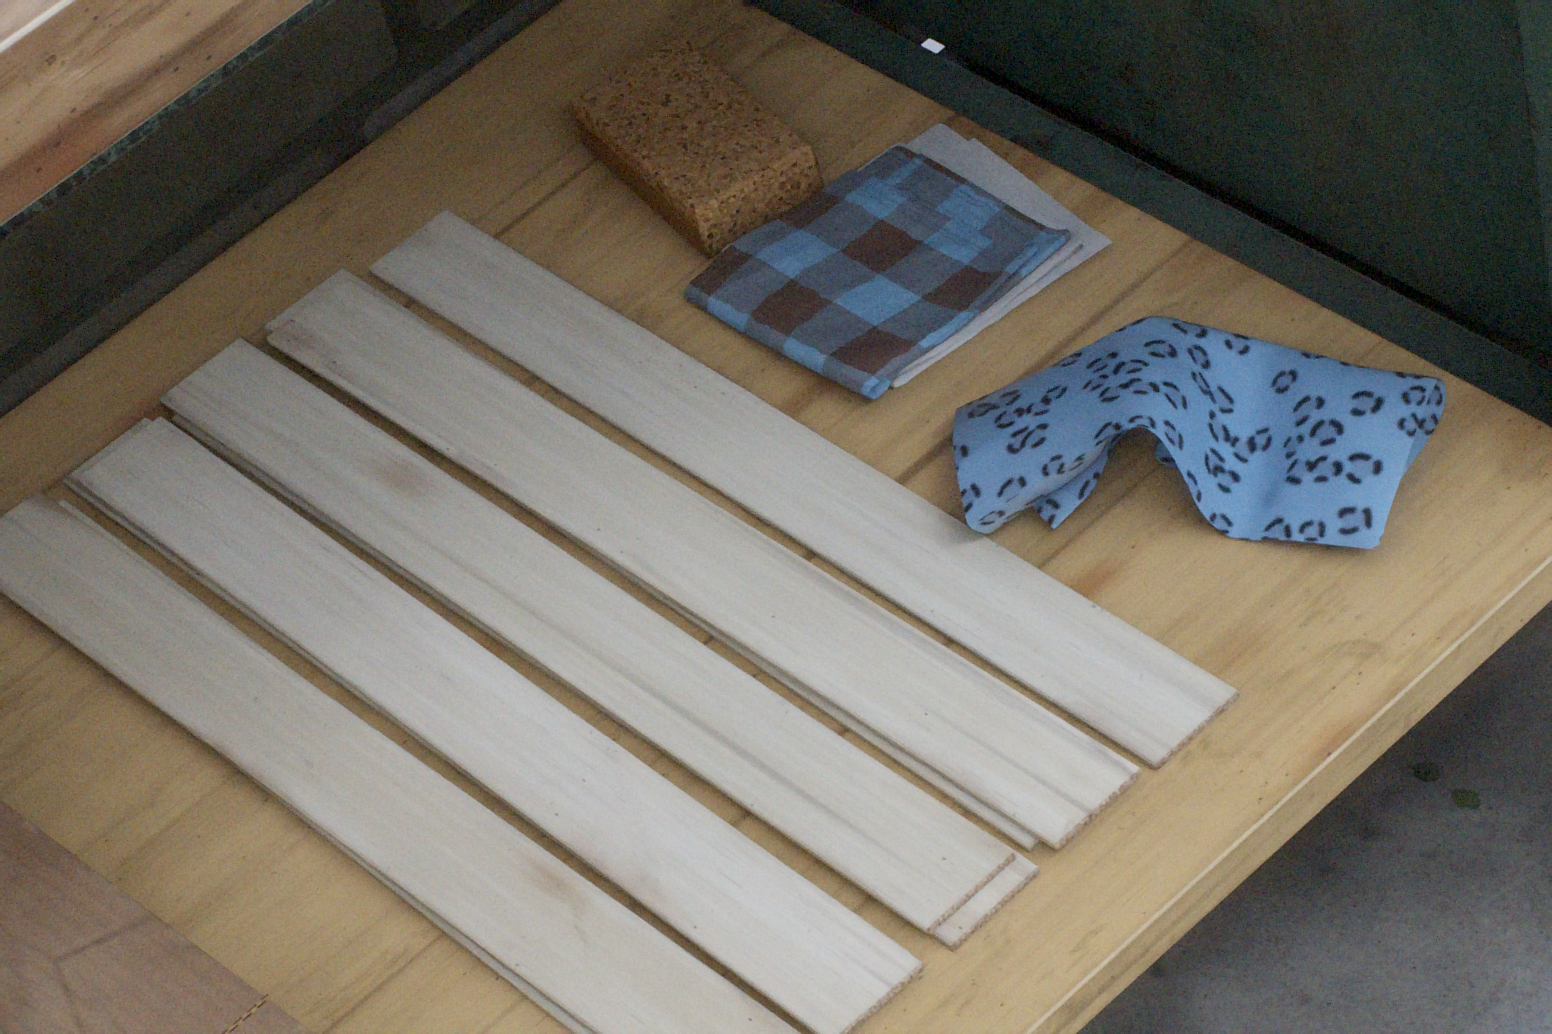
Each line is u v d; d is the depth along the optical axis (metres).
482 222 2.038
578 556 1.875
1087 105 2.025
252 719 1.836
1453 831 1.965
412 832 1.774
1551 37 1.651
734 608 1.823
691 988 1.690
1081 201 1.963
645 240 2.006
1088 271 1.931
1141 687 1.754
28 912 1.724
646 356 1.945
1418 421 1.797
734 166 1.983
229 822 1.810
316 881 1.778
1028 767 1.731
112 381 2.015
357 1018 1.724
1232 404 1.839
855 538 1.842
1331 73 1.860
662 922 1.726
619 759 1.779
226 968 1.683
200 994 1.677
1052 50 2.019
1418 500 1.797
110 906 1.717
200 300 2.042
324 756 1.813
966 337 1.915
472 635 1.856
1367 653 1.746
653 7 2.122
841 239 1.965
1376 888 1.952
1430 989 1.909
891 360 1.892
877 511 1.850
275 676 1.851
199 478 1.945
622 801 1.763
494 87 2.105
